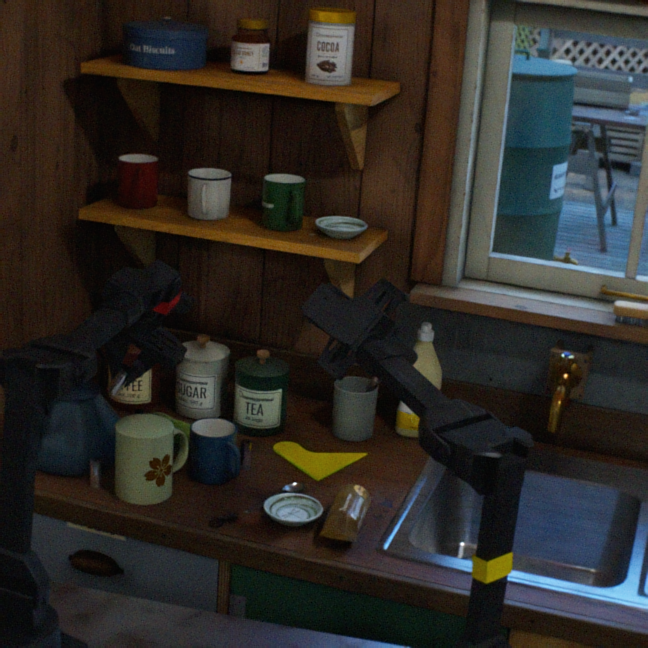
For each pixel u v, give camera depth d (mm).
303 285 2420
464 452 1353
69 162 2372
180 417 2344
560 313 2206
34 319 2348
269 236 2221
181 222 2273
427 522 2100
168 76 2173
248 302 2472
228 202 2312
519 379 2328
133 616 1777
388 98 2248
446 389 2368
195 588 2018
